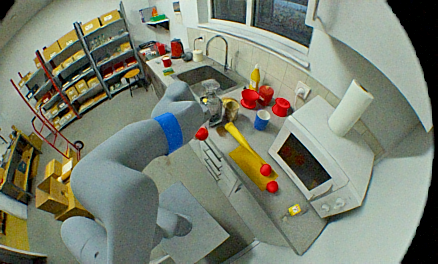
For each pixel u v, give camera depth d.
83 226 0.138
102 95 2.559
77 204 1.064
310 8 0.206
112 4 1.436
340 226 0.324
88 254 0.103
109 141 0.189
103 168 0.139
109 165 0.149
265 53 0.771
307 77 0.599
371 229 0.142
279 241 0.613
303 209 0.496
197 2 0.952
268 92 0.797
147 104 2.381
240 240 1.145
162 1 1.402
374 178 0.291
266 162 0.656
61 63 1.554
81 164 0.142
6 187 0.747
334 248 0.249
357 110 0.271
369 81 0.265
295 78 0.680
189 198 0.717
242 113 0.851
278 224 0.482
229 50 1.057
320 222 0.438
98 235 0.136
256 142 0.726
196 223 0.639
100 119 2.313
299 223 0.463
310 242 0.397
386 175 0.206
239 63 1.053
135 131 0.224
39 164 1.806
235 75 1.114
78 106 2.526
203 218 0.652
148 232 0.138
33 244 0.764
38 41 0.894
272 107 0.861
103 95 2.550
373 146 0.339
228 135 0.764
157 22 1.535
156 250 1.123
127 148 0.195
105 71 2.408
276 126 0.778
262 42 0.718
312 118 0.452
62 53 1.503
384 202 0.150
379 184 0.231
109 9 1.488
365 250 0.108
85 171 0.133
